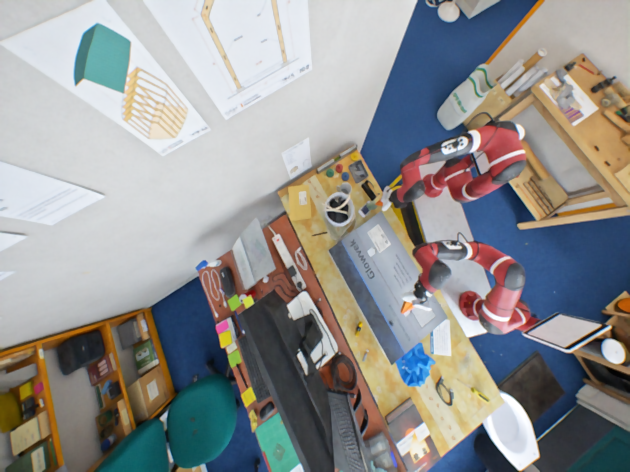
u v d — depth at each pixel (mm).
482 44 2301
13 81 317
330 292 1103
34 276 699
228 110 576
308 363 759
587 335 694
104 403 1337
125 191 616
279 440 967
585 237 1857
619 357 623
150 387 1517
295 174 1210
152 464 1002
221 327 997
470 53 2281
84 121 412
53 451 983
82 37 319
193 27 385
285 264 1097
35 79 328
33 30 288
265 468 1573
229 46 446
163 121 498
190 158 653
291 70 584
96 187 550
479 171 960
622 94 1276
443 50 2297
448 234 1314
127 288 1229
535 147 1829
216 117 580
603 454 1324
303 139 945
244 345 1034
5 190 433
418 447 917
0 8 261
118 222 711
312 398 626
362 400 994
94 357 1326
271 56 518
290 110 731
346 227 1173
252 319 560
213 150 681
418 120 2131
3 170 403
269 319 668
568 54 1416
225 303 1090
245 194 1077
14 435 929
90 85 371
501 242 1866
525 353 1685
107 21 320
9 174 414
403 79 2234
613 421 1408
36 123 373
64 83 350
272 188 1208
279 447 961
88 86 370
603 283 1777
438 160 740
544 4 1414
